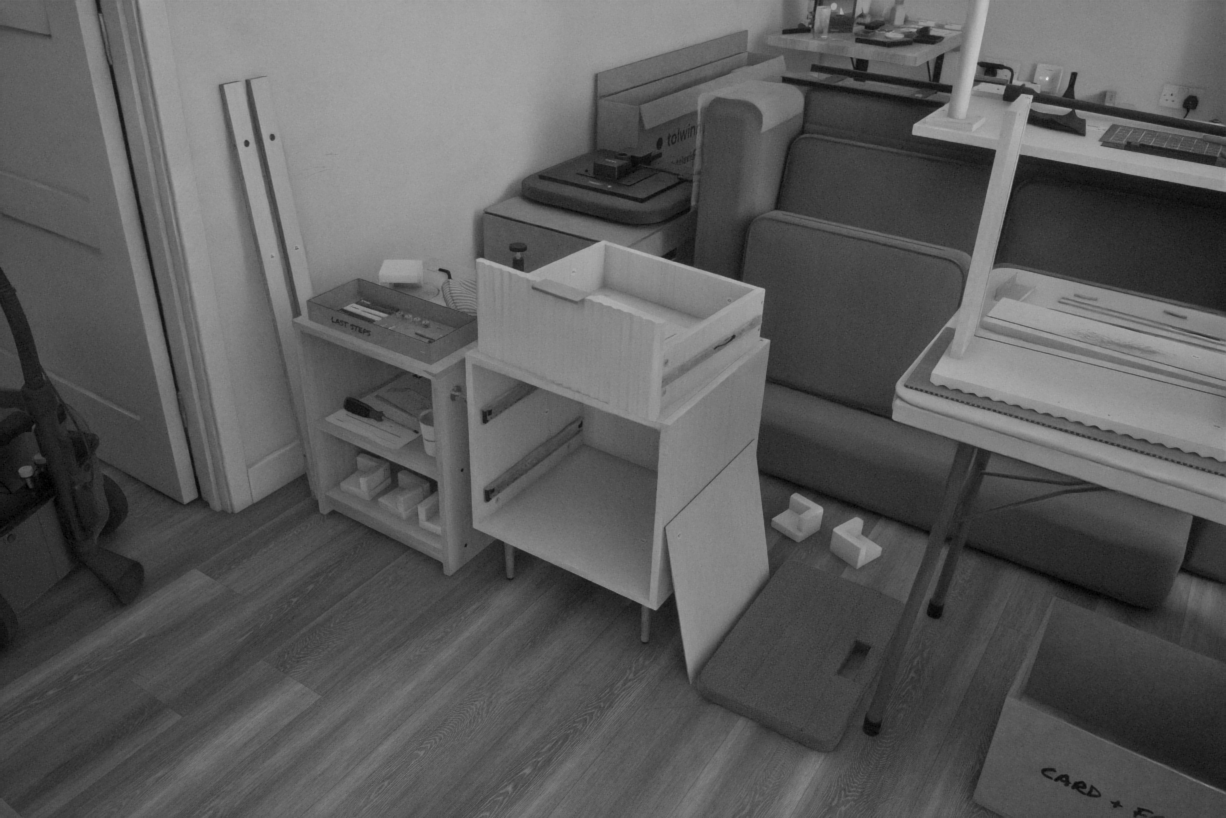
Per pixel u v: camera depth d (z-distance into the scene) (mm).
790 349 2471
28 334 1771
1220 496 1203
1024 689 1871
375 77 2297
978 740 1803
